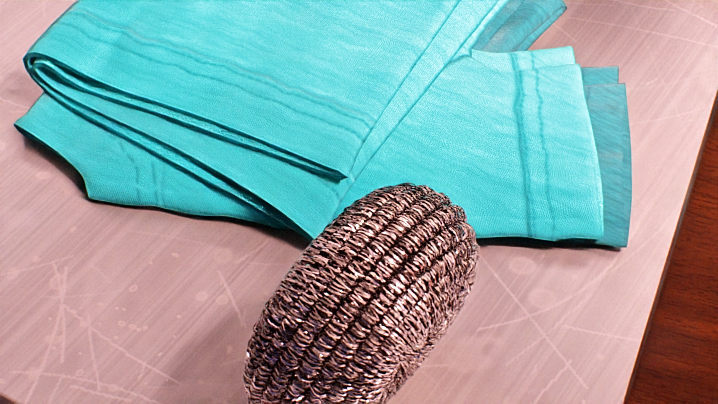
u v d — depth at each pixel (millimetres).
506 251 474
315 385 378
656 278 469
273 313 375
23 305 448
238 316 450
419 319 384
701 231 350
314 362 368
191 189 474
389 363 388
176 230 472
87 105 489
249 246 469
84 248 465
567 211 472
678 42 550
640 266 472
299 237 473
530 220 470
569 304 460
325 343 372
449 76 505
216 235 472
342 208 469
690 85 533
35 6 545
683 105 526
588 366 443
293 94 482
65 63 489
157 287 456
